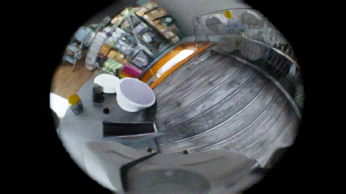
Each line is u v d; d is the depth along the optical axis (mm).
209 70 362
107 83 298
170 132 339
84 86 127
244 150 97
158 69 1274
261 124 102
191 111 327
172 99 441
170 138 321
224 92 264
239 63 247
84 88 126
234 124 185
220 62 333
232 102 226
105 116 204
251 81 186
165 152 288
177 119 353
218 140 191
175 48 990
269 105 98
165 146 311
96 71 691
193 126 286
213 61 370
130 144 215
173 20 530
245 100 190
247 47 129
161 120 417
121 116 297
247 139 117
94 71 633
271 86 100
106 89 274
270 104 95
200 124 272
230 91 247
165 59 1126
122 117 299
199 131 259
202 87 346
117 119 261
